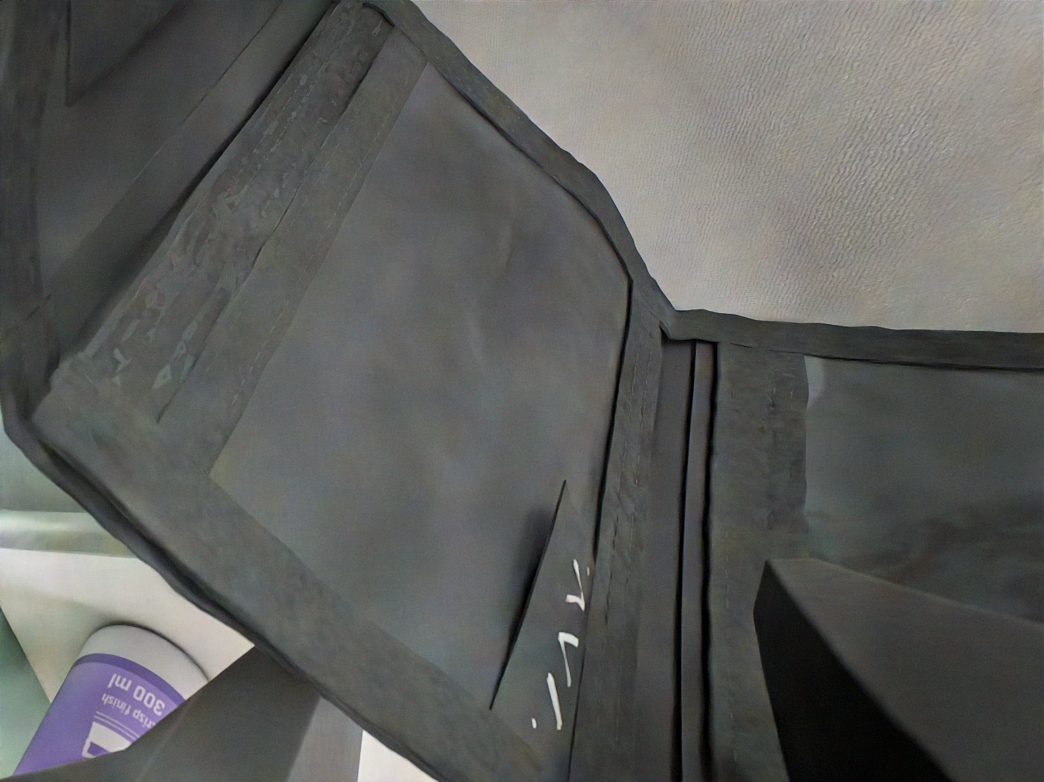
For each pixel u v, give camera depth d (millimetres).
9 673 333
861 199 117
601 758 77
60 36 57
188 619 245
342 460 79
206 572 68
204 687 78
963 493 104
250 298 82
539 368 97
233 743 68
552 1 114
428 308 94
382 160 102
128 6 64
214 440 73
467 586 78
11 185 58
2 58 52
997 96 111
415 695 71
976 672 59
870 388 116
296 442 77
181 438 71
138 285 78
